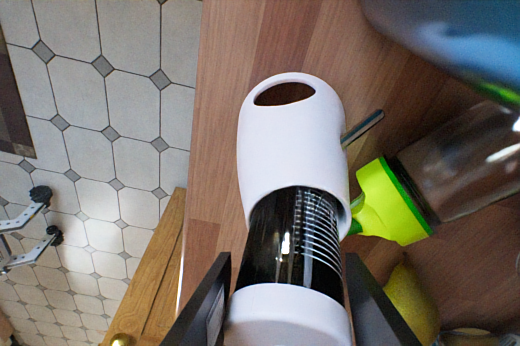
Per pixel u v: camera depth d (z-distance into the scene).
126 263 1.934
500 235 0.310
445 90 0.218
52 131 1.321
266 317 0.090
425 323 0.310
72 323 2.549
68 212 1.655
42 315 2.486
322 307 0.093
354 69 0.213
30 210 1.443
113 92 1.187
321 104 0.186
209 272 0.098
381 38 0.199
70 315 2.455
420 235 0.212
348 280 0.109
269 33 0.201
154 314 0.967
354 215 0.230
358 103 0.229
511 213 0.290
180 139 1.308
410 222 0.204
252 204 0.144
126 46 1.072
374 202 0.212
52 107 1.246
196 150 0.265
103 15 1.012
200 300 0.079
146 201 1.564
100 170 1.448
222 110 0.239
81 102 1.223
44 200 1.487
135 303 0.970
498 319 0.415
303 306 0.091
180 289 0.415
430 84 0.216
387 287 0.342
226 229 0.330
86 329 2.609
